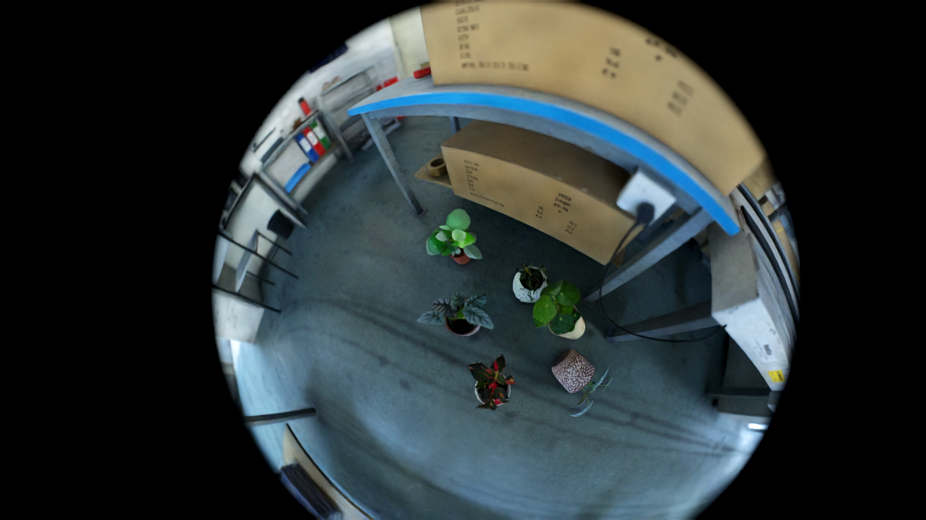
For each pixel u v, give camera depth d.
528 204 0.580
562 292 0.622
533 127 0.281
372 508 0.415
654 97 0.126
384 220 0.966
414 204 0.880
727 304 0.197
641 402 0.670
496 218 0.957
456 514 0.480
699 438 0.540
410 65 1.391
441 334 0.773
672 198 0.218
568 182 0.426
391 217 0.971
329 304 0.799
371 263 0.876
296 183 0.805
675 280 0.868
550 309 0.592
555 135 0.277
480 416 0.670
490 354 0.752
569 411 0.676
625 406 0.670
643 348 0.753
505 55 0.163
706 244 0.835
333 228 0.969
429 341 0.763
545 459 0.605
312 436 0.526
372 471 0.525
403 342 0.757
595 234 0.531
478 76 0.220
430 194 1.021
